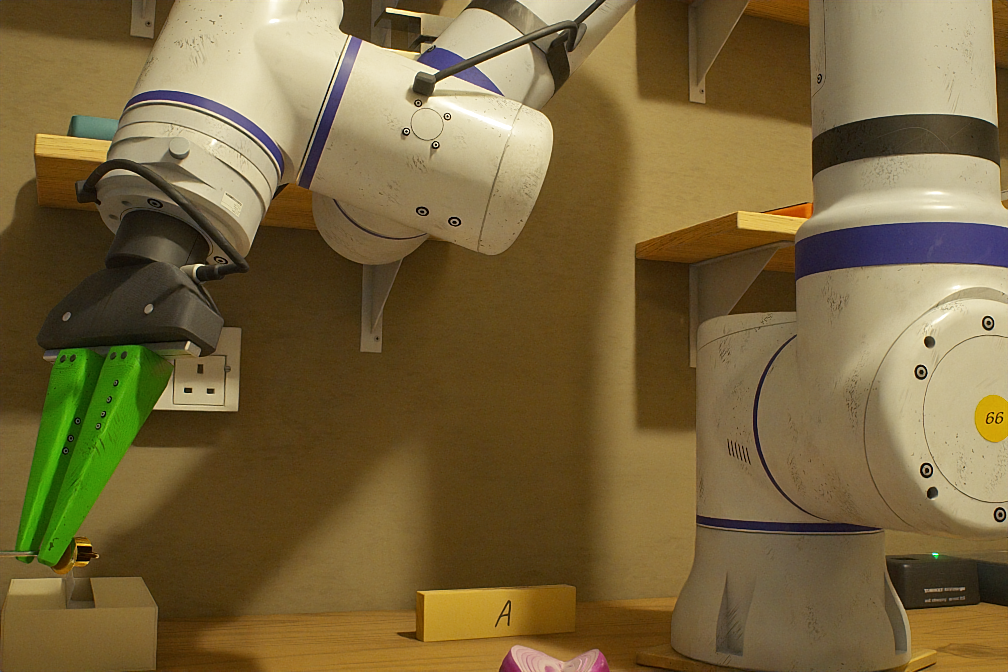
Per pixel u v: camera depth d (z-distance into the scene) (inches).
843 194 29.47
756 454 32.82
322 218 32.25
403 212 26.51
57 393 22.74
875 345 27.66
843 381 28.23
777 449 31.43
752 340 34.50
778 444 31.31
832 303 28.89
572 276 50.87
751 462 33.34
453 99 25.87
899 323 27.43
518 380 49.38
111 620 32.96
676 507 51.93
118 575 42.22
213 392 42.94
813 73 31.23
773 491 33.15
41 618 32.21
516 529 48.73
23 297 41.77
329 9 26.65
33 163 42.31
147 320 22.04
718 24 52.76
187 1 25.22
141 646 33.22
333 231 31.97
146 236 23.24
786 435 30.78
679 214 53.40
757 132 55.62
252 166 24.18
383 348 47.11
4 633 31.78
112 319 22.73
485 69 31.92
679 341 52.78
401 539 46.68
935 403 26.38
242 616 43.58
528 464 49.22
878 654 32.61
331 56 25.20
